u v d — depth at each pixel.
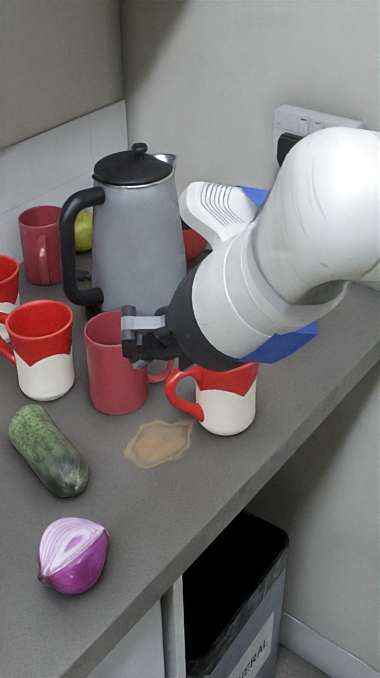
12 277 1.128
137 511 0.892
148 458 0.963
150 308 1.154
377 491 1.448
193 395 1.062
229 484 0.923
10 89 1.261
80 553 0.766
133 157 1.134
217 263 0.516
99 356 0.991
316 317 0.475
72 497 0.913
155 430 1.005
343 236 0.371
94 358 0.998
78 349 1.159
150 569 0.824
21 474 0.947
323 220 0.372
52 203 1.403
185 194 0.547
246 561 1.570
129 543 0.854
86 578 0.767
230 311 0.506
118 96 1.467
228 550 1.591
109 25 1.395
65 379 1.052
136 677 0.918
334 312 1.221
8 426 1.020
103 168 1.111
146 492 0.917
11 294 1.141
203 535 0.876
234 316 0.505
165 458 0.963
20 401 1.062
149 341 0.659
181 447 0.978
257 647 1.468
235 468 0.945
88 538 0.802
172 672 1.002
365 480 1.457
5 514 0.894
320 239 0.377
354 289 1.276
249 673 1.473
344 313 1.218
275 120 1.239
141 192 1.086
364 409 1.392
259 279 0.454
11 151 1.293
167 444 0.983
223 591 1.654
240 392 0.953
